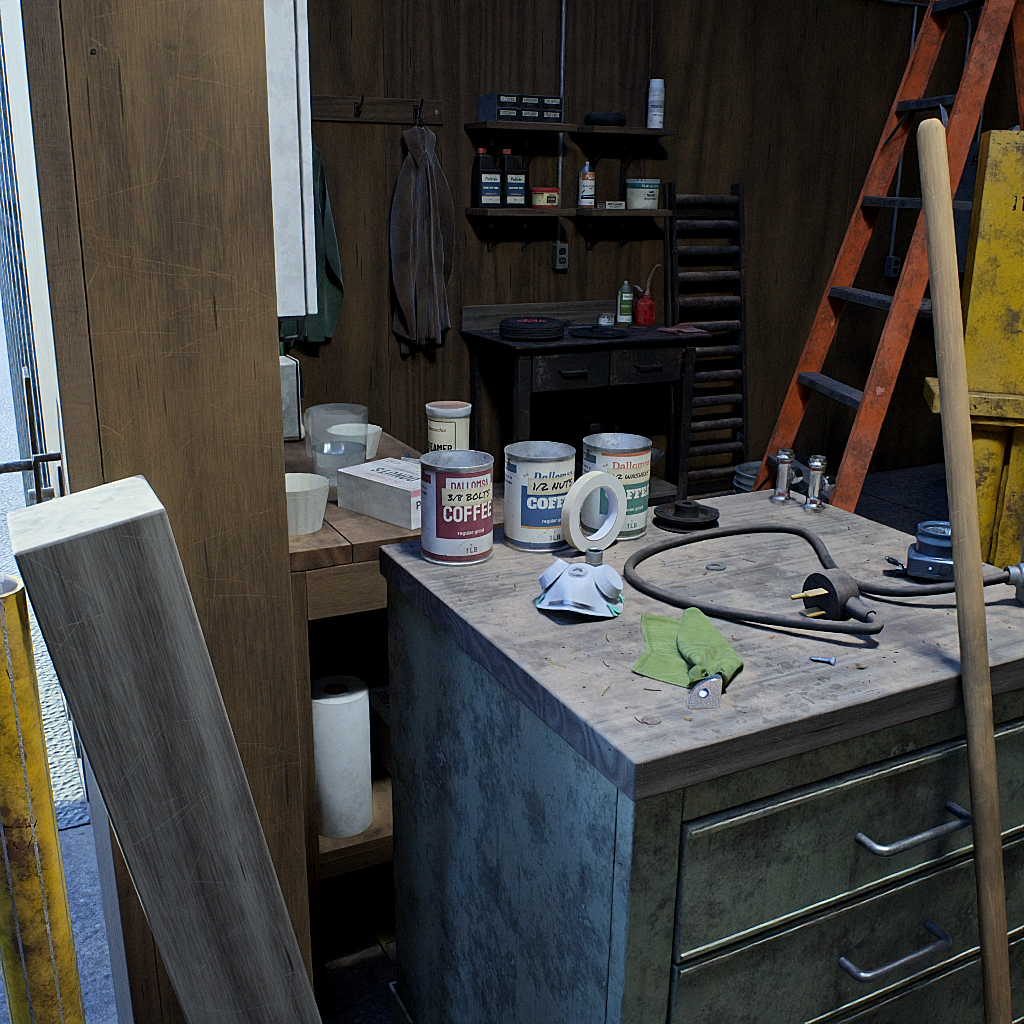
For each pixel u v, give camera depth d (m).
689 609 1.265
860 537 1.608
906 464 5.970
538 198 4.358
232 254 1.198
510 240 4.507
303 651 1.778
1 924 1.049
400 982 1.747
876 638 1.246
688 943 1.082
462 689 1.346
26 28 1.048
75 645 1.004
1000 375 3.014
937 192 1.104
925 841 1.155
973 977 1.353
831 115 5.096
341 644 2.398
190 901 1.132
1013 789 1.278
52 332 1.136
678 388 4.873
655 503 4.641
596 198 4.639
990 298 2.965
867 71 5.125
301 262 1.575
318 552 1.743
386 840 2.002
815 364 3.686
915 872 1.225
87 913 2.250
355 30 3.987
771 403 5.399
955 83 5.400
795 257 5.223
